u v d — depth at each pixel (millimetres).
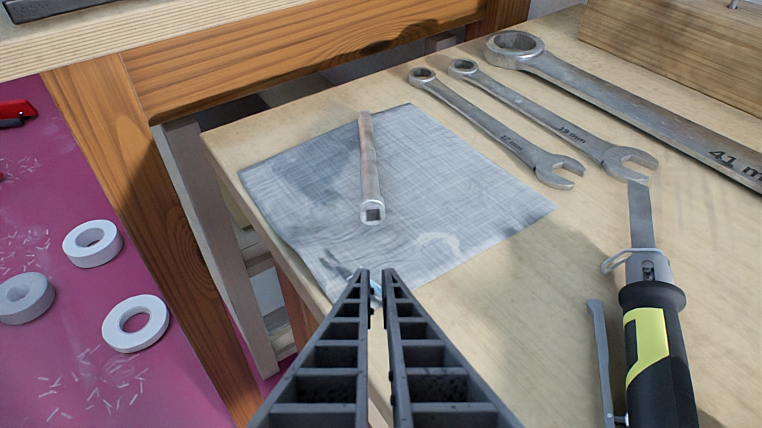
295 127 437
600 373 249
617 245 325
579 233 334
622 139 413
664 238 329
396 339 125
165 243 585
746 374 256
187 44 484
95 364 1137
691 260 314
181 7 407
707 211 347
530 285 302
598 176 378
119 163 492
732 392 249
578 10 622
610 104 433
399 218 347
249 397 907
